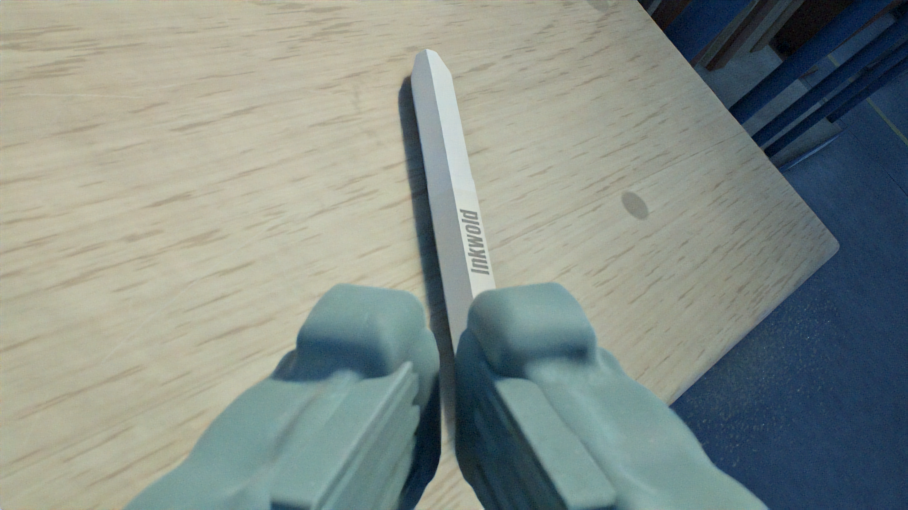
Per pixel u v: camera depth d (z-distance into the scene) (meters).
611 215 0.236
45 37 0.166
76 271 0.141
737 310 0.242
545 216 0.219
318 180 0.183
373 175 0.193
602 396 0.092
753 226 0.276
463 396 0.102
